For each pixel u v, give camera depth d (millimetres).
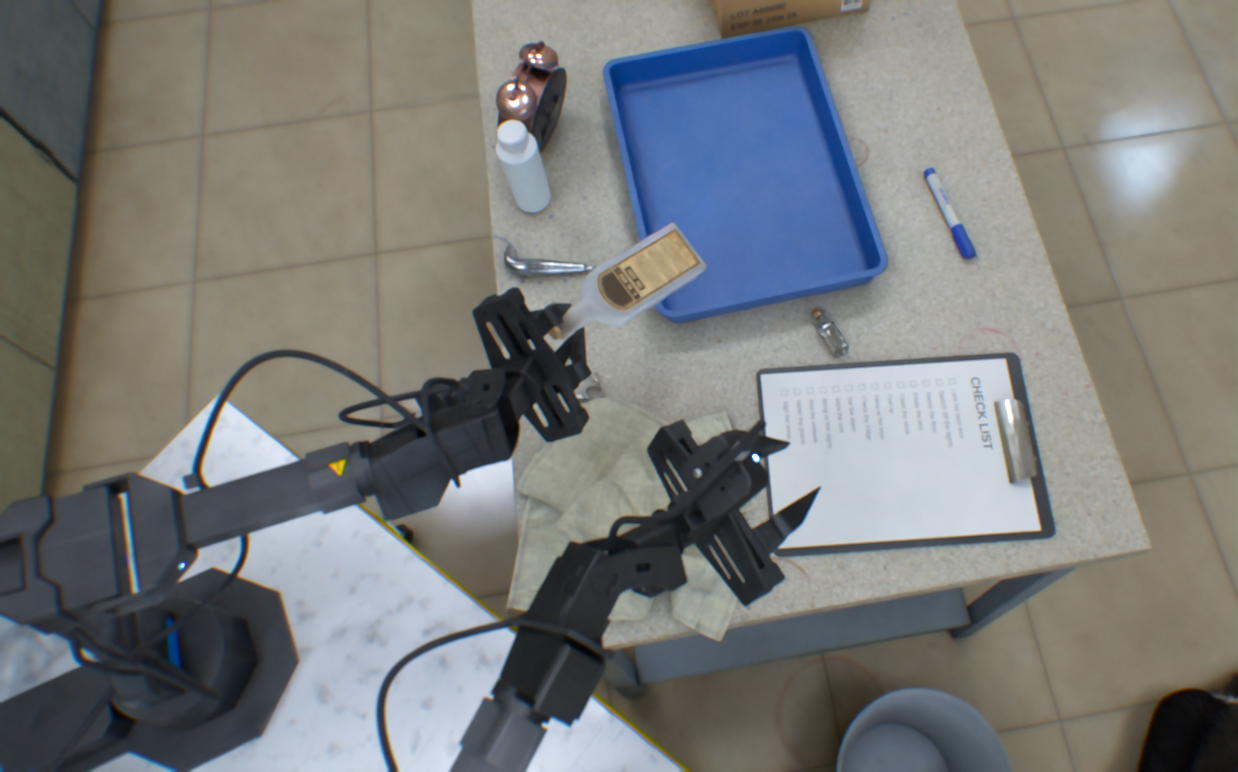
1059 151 2312
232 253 2217
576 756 1069
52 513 745
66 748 925
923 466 1142
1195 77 2399
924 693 1541
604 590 693
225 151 2334
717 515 688
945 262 1259
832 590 1089
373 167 2311
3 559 739
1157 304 2143
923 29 1419
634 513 1111
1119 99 2373
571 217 1292
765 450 829
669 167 1319
